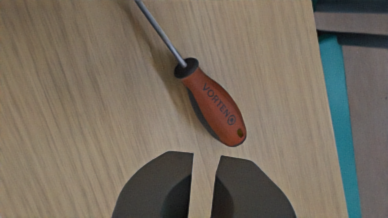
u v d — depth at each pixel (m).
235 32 0.397
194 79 0.359
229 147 0.415
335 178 0.494
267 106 0.429
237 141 0.389
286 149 0.451
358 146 1.705
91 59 0.337
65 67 0.329
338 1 0.814
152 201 0.204
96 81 0.342
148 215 0.196
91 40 0.335
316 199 0.485
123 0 0.341
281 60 0.428
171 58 0.370
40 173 0.333
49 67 0.323
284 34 0.424
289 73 0.436
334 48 0.888
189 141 0.393
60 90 0.330
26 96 0.319
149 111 0.368
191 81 0.360
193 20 0.374
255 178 0.232
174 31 0.367
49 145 0.333
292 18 0.426
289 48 0.430
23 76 0.316
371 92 1.689
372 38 0.839
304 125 0.457
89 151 0.349
